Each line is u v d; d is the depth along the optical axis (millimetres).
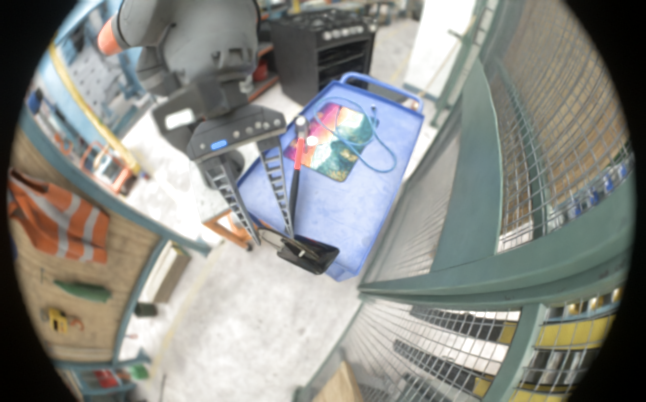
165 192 1552
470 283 203
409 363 956
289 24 1142
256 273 1262
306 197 587
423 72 1788
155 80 326
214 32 108
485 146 320
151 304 1061
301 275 1258
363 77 810
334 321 1124
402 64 2469
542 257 95
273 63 2078
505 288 150
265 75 2008
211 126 173
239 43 129
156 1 52
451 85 1337
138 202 1513
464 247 270
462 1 786
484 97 379
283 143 678
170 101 86
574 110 91
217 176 213
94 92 2253
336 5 2001
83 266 382
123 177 1428
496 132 279
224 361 969
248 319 1122
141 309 991
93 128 1455
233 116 172
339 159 642
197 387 825
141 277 775
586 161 72
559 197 141
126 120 2144
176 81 91
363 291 1071
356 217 558
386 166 631
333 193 591
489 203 243
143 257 796
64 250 241
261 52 1636
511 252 148
